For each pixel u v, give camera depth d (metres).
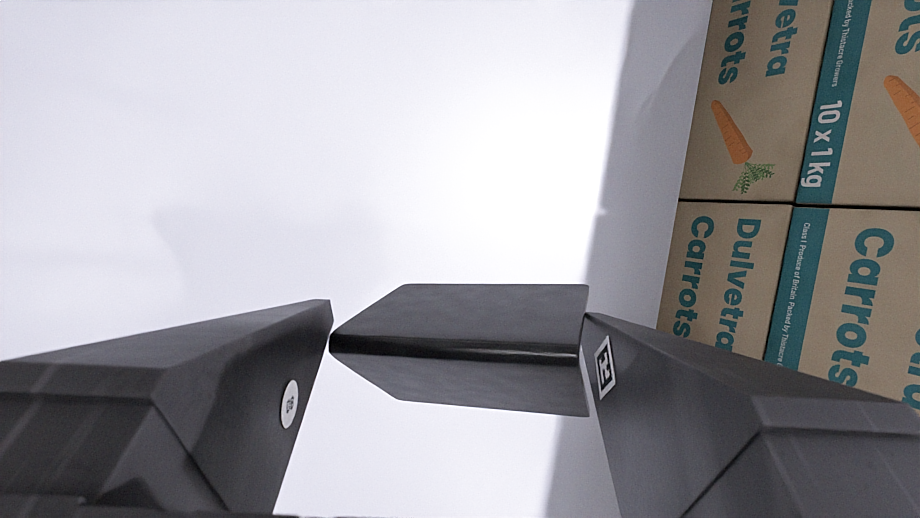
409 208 0.409
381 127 0.385
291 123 0.347
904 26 0.517
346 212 0.379
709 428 0.080
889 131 0.520
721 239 0.663
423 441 0.450
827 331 0.549
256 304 0.351
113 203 0.296
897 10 0.524
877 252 0.518
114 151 0.293
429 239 0.424
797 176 0.592
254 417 0.101
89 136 0.285
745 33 0.661
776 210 0.607
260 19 0.327
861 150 0.539
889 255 0.509
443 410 0.458
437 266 0.432
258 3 0.325
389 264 0.405
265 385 0.106
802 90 0.595
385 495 0.435
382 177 0.391
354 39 0.364
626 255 0.578
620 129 0.542
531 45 0.456
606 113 0.526
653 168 0.584
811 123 0.584
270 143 0.341
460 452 0.477
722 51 0.687
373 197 0.389
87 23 0.278
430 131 0.410
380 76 0.379
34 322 0.283
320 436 0.392
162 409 0.068
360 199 0.383
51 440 0.062
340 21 0.356
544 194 0.492
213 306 0.335
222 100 0.321
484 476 0.499
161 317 0.318
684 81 0.594
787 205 0.598
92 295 0.296
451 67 0.412
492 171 0.451
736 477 0.073
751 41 0.653
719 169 0.675
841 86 0.561
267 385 0.107
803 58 0.597
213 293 0.334
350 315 0.392
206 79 0.314
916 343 0.485
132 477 0.063
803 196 0.584
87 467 0.060
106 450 0.061
